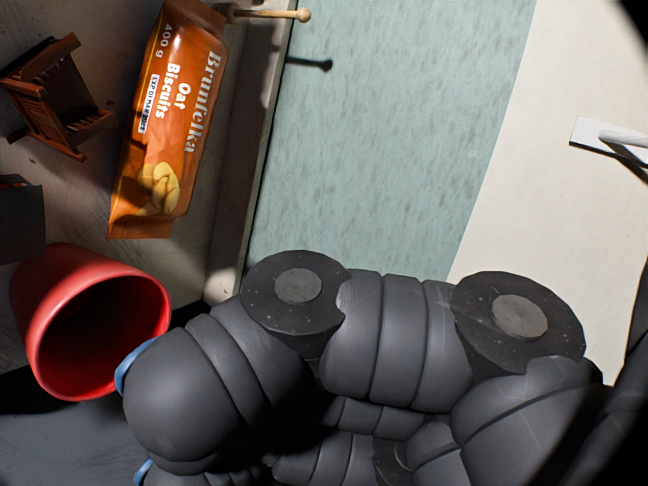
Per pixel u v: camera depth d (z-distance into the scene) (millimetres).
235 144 393
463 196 285
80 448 275
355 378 54
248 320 55
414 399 54
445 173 290
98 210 299
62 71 201
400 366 52
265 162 393
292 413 82
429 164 297
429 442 66
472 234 285
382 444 85
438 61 281
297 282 60
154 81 256
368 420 72
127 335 290
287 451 82
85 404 320
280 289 59
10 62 205
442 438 65
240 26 357
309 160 361
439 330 52
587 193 235
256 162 380
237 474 77
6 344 263
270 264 64
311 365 57
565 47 229
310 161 361
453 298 56
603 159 226
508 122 259
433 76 285
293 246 387
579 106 230
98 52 252
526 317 52
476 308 54
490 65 259
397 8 292
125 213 275
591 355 243
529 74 246
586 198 236
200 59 258
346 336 54
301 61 352
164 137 263
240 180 396
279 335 53
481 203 278
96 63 254
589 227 237
